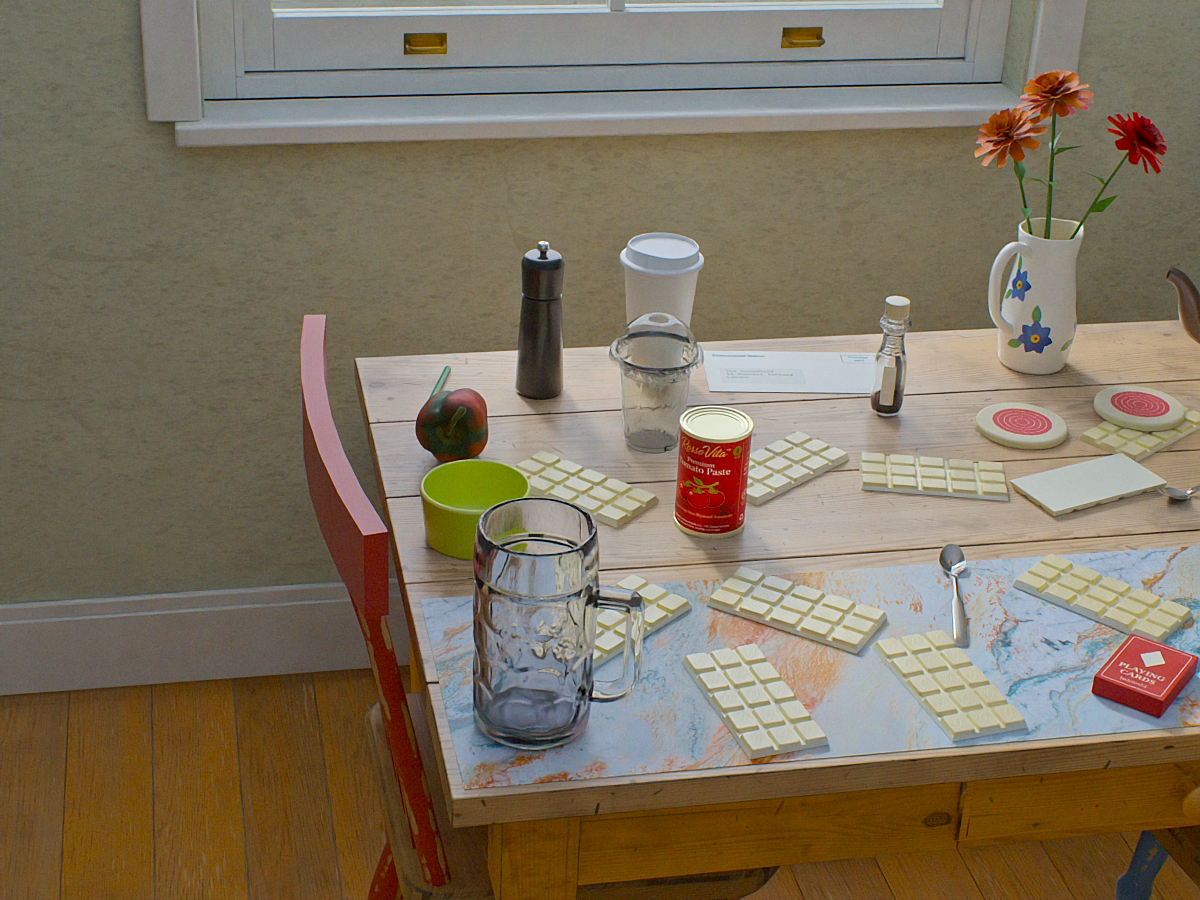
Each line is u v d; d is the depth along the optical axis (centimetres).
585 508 210.2
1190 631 195.3
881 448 226.3
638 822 180.2
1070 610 197.7
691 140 290.0
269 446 299.1
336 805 287.7
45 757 294.7
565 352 244.9
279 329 291.0
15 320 282.7
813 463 220.7
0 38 264.8
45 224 277.3
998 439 228.1
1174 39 297.4
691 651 188.7
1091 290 314.2
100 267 281.6
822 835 185.0
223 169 278.6
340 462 187.4
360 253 288.1
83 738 299.0
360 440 301.6
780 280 302.9
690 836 182.0
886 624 194.1
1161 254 313.6
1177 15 295.7
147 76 268.9
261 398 295.4
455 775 170.8
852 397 237.5
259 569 308.3
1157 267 314.6
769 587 197.8
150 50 267.4
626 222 293.8
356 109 280.3
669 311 232.2
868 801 184.2
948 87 300.1
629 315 234.8
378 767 221.7
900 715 181.0
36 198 275.4
